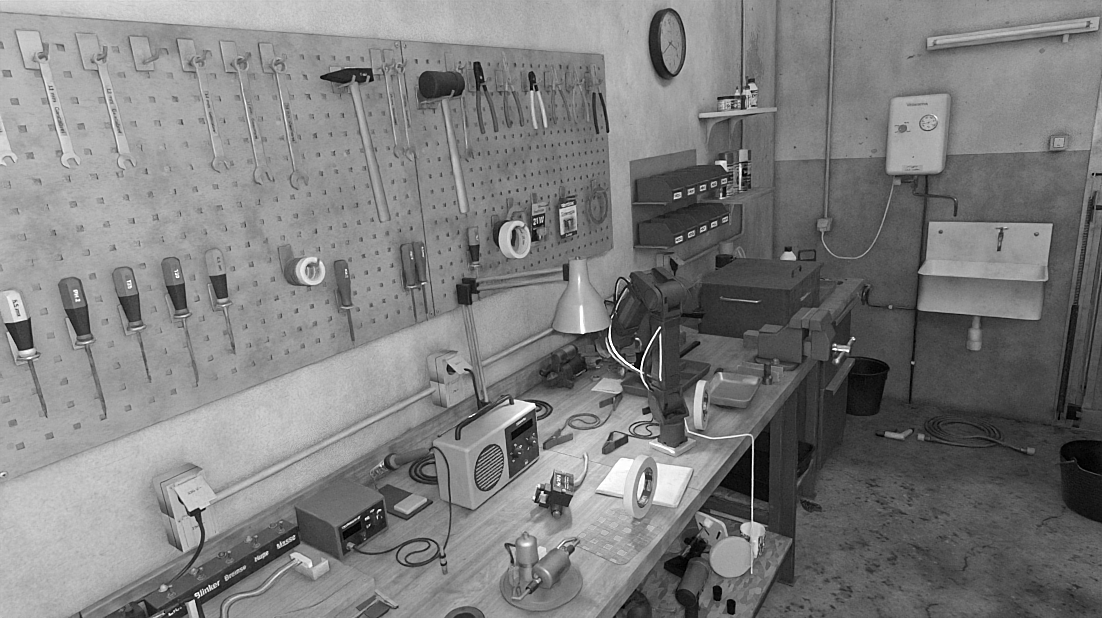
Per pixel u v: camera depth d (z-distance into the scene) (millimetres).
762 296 2312
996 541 2548
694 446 1610
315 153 1368
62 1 991
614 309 1677
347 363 1486
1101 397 3238
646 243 2521
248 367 1278
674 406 1583
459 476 1396
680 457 1563
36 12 967
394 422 1619
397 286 1566
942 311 3219
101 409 1075
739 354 2191
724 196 2968
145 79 1081
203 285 1191
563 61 2023
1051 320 3269
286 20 1287
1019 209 3226
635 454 1594
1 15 924
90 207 1035
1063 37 2946
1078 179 3067
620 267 2469
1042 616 2171
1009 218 3259
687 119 2821
